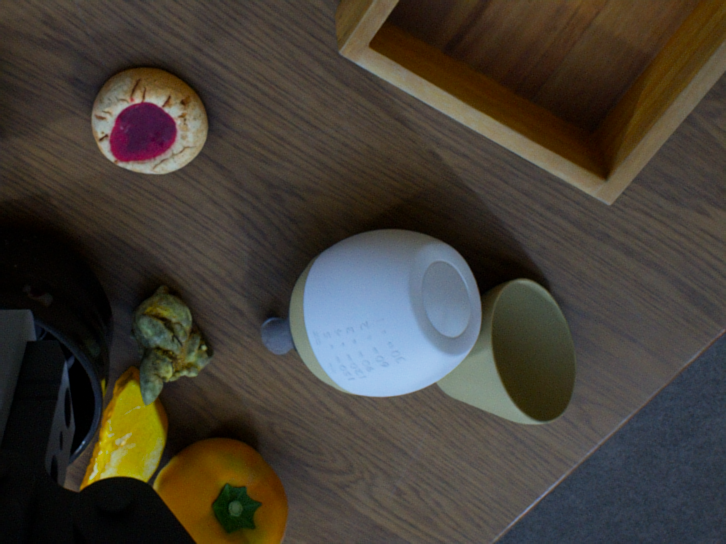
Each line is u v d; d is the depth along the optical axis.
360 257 0.710
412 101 0.728
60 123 0.745
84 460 0.852
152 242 0.777
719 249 0.758
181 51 0.722
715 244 0.757
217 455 0.806
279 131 0.740
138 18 0.715
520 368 0.784
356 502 0.855
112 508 0.197
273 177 0.753
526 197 0.750
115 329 0.805
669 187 0.743
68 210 0.770
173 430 0.837
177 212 0.767
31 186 0.764
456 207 0.755
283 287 0.785
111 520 0.197
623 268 0.767
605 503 1.816
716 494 1.799
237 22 0.713
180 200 0.763
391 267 0.699
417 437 0.829
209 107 0.736
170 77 0.722
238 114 0.737
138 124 0.728
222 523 0.800
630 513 1.821
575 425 0.819
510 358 0.787
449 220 0.759
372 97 0.728
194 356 0.788
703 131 0.726
